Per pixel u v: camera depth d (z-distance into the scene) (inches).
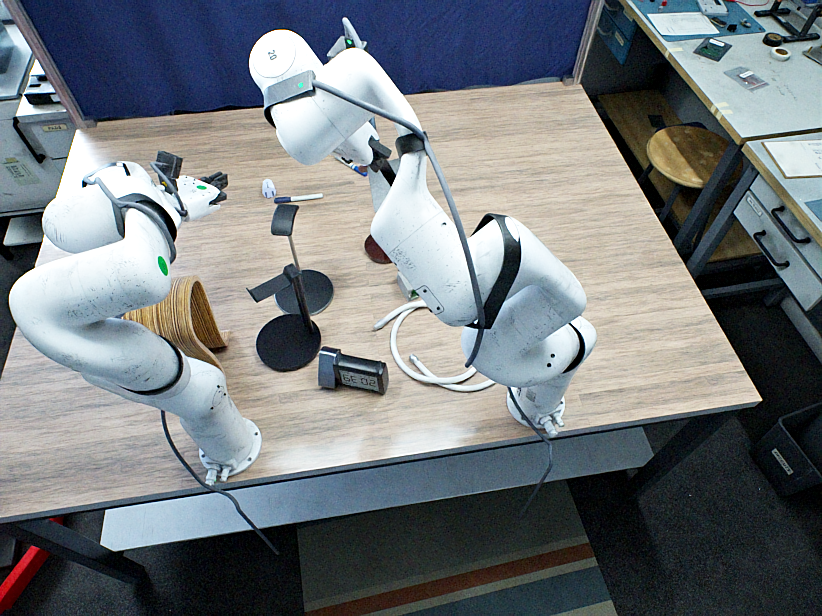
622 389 48.52
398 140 23.71
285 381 48.65
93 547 56.13
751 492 74.03
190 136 68.08
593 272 56.18
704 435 54.95
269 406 47.25
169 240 28.11
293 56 24.27
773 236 62.19
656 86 113.29
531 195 62.62
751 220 65.10
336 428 46.15
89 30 61.00
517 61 72.40
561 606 65.80
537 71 75.01
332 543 69.64
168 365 30.64
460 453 47.79
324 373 46.97
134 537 61.26
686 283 55.48
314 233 58.91
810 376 84.37
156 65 65.99
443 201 61.92
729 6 80.11
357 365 45.47
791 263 60.28
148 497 43.32
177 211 40.77
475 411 47.17
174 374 31.42
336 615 65.02
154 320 39.91
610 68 111.33
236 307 53.21
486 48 70.64
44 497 42.64
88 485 43.20
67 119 72.71
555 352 29.93
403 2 64.04
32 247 97.85
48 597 65.95
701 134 79.26
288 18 63.65
